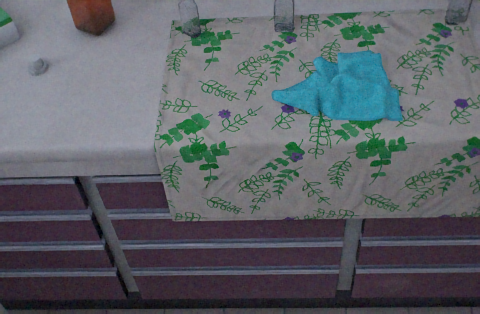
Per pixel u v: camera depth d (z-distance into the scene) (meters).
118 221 1.314
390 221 1.283
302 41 1.232
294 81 1.156
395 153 1.064
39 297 1.617
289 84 1.152
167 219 1.302
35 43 1.297
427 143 1.042
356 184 1.137
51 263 1.469
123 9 1.354
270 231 1.327
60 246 1.397
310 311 1.802
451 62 1.158
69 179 1.192
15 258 1.455
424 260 1.405
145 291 1.571
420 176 1.112
